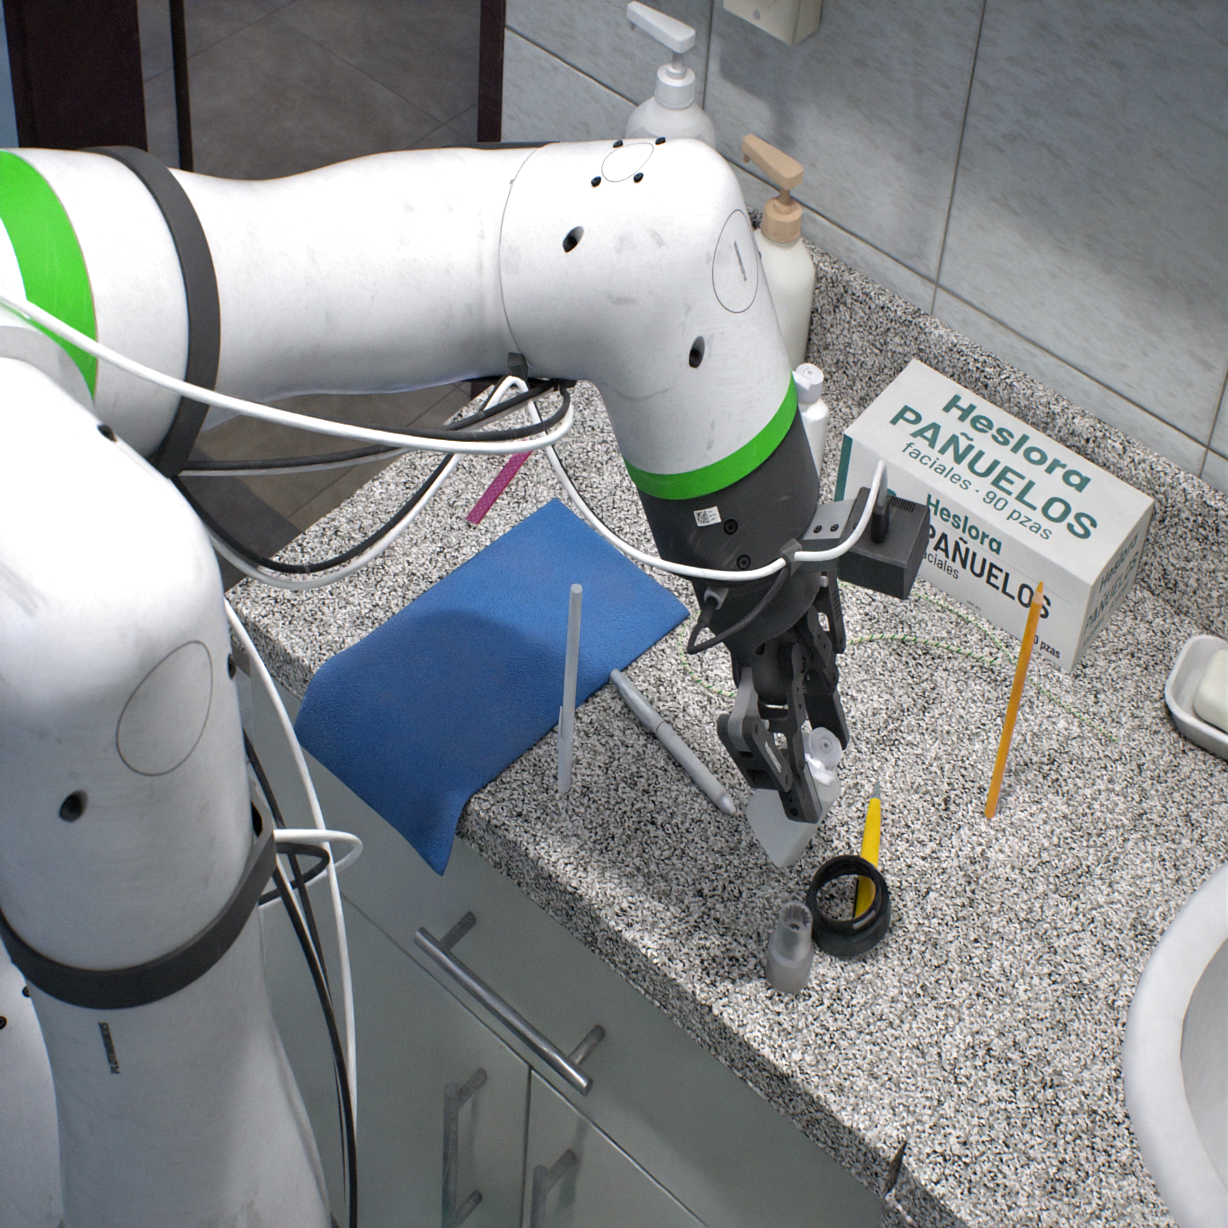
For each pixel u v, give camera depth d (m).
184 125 3.201
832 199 1.664
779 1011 1.285
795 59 1.633
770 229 1.617
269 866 0.782
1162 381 1.520
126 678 0.659
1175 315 1.490
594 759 1.414
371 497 1.576
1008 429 1.577
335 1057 0.871
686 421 1.040
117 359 0.745
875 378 1.682
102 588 0.651
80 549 0.654
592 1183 1.511
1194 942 1.327
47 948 0.735
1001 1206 1.204
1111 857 1.394
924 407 1.587
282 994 1.737
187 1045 0.781
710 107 1.714
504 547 1.540
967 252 1.594
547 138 1.861
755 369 1.044
